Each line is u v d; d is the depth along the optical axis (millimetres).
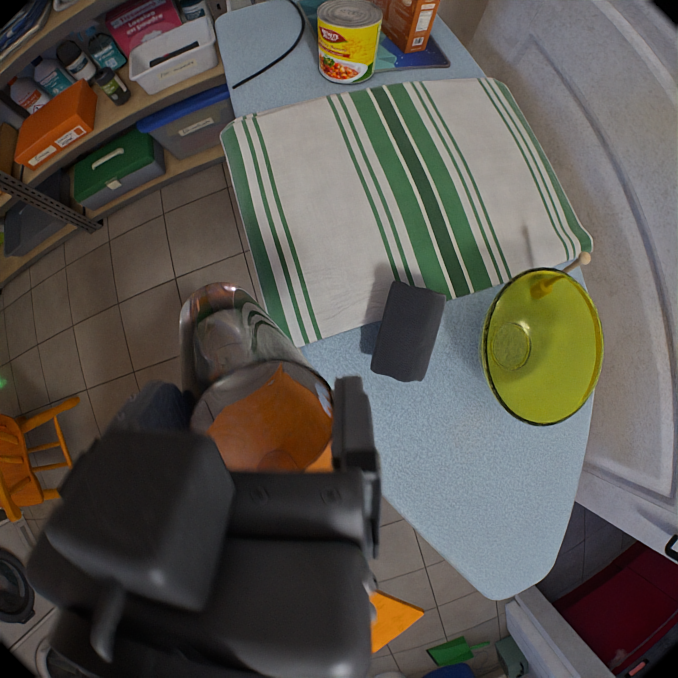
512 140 358
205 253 1226
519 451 349
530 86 387
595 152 335
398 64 358
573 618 964
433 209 352
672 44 113
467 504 346
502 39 370
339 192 350
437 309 294
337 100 353
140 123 835
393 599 359
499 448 348
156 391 128
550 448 350
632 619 708
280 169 349
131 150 977
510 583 343
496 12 336
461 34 513
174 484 53
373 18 256
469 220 353
